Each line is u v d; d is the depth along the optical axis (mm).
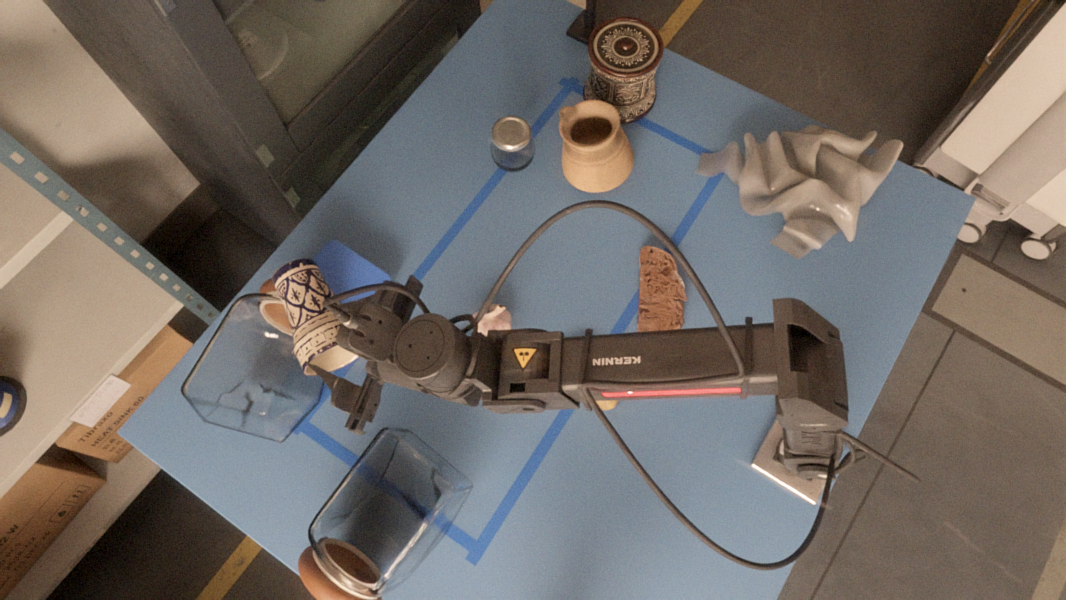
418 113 1209
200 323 1815
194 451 1003
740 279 1078
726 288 1073
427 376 621
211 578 1697
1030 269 1937
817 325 604
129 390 1560
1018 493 1719
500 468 982
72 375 1371
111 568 1712
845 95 2168
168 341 1570
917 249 1088
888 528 1697
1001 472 1738
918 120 2127
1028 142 1570
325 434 1006
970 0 2293
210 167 1637
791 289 1070
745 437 988
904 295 1061
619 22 1120
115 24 1145
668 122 1188
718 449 983
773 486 963
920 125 2120
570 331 1054
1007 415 1790
